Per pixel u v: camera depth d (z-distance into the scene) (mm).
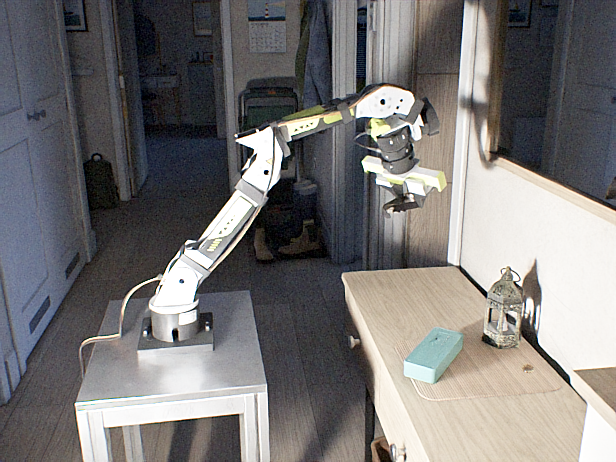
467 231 1606
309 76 3561
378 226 2614
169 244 4238
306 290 3474
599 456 679
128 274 3724
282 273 3718
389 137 1138
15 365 2556
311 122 1105
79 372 2661
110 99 5034
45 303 3043
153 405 1042
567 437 959
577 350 1103
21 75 2861
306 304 3298
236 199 1193
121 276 3694
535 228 1237
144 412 1043
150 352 1156
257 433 1100
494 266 1446
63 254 3409
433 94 2409
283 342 2901
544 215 1198
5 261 2500
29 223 2893
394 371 1147
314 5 3475
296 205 4393
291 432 2254
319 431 2258
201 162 6840
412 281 1553
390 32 2352
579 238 1079
